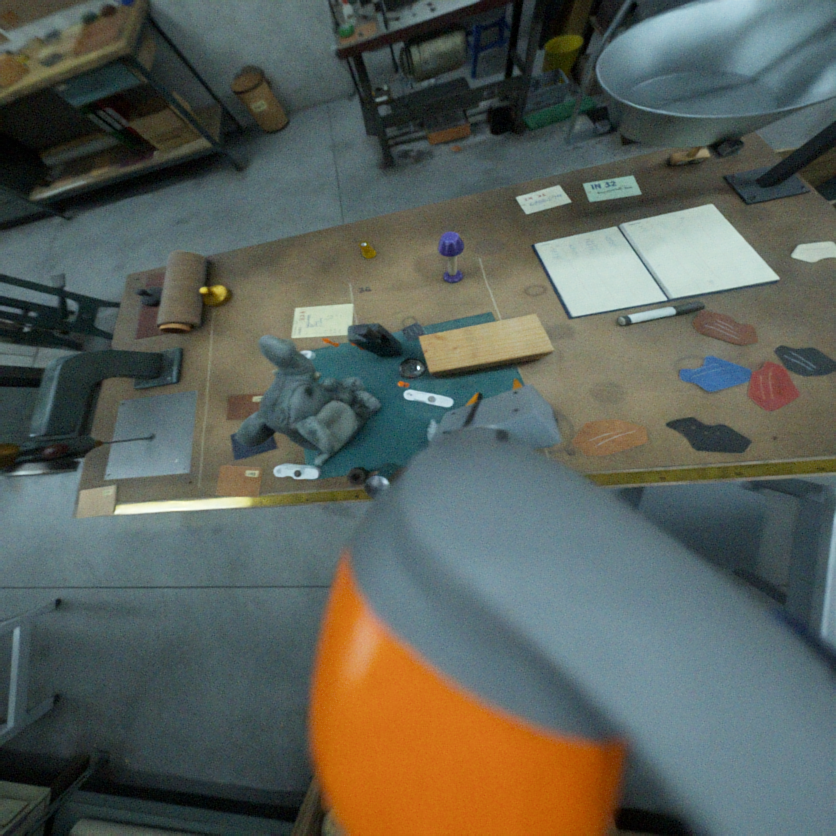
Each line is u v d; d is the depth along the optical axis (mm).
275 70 2168
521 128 1774
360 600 109
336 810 89
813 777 55
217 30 1913
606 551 89
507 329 464
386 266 666
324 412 404
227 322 710
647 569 86
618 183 610
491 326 472
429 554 96
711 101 365
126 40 1512
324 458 515
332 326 639
